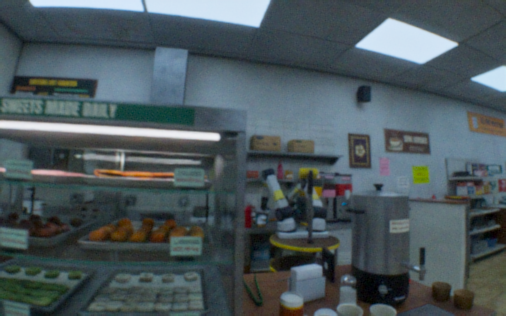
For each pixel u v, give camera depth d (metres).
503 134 4.396
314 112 3.270
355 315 0.624
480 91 3.630
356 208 0.893
